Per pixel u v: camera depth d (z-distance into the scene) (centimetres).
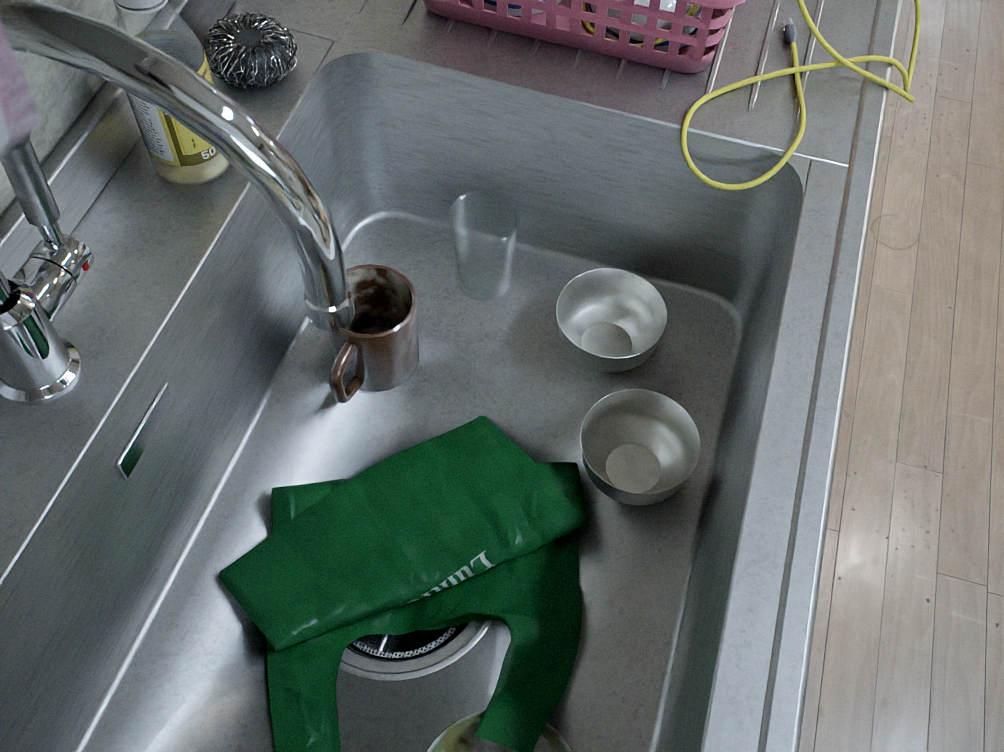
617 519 94.2
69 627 75.3
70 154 78.9
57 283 71.7
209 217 83.6
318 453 95.2
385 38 96.7
